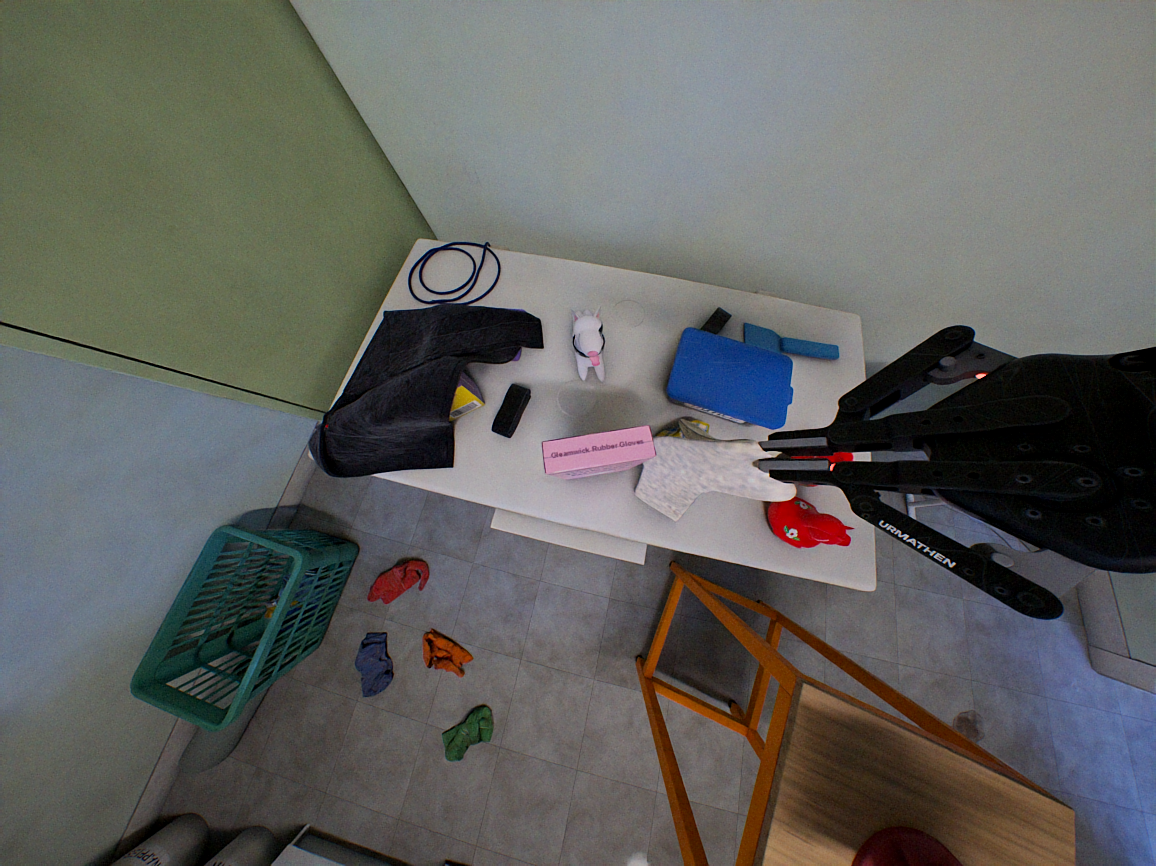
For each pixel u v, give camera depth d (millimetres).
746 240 503
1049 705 979
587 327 369
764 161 380
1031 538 87
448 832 904
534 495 405
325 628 1066
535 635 1073
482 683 1028
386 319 479
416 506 1214
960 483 97
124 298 256
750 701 915
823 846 354
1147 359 78
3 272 199
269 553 1053
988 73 261
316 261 418
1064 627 1049
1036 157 307
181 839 852
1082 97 259
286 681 1030
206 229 298
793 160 371
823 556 377
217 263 313
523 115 390
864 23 253
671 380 380
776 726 419
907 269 477
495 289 508
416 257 533
